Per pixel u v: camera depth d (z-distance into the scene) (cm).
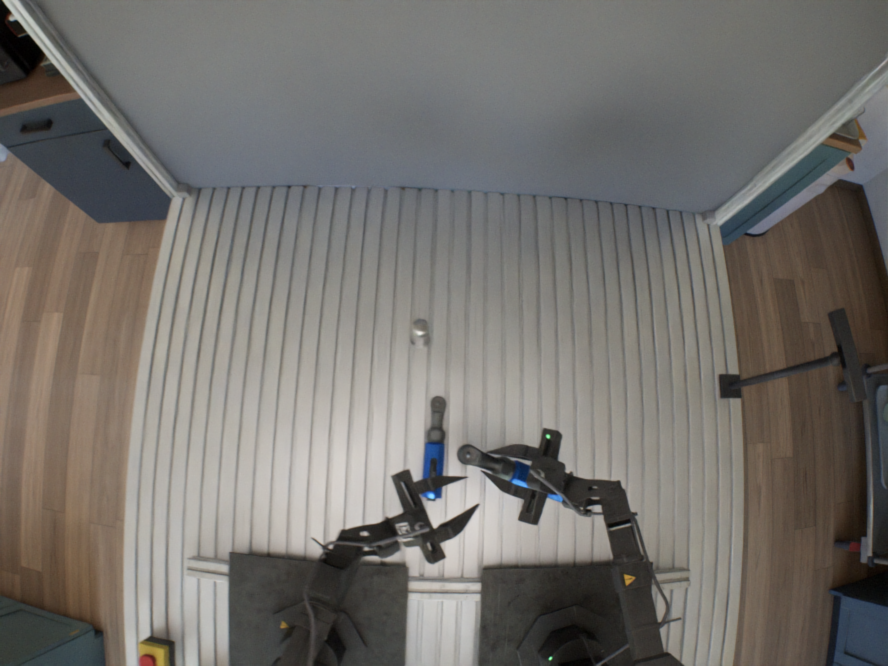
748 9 52.2
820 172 120.1
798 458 169.2
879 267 190.2
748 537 161.6
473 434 100.4
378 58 71.8
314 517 95.5
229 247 108.8
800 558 159.2
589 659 77.4
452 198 114.4
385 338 104.7
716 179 98.2
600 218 113.1
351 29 65.4
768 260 189.8
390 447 99.3
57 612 146.3
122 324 175.0
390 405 102.6
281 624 84.9
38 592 147.5
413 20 63.6
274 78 75.8
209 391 101.0
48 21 53.9
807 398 175.4
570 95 78.1
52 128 111.1
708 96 72.6
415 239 111.6
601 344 105.7
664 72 69.0
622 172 100.7
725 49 61.1
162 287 106.1
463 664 88.9
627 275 109.8
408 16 62.8
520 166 102.2
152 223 185.5
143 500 94.6
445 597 88.7
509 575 89.4
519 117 85.6
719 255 112.1
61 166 131.0
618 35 62.9
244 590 87.0
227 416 99.7
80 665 124.5
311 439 100.1
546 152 96.2
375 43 68.4
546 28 63.5
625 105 78.9
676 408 102.7
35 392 167.0
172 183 107.7
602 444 100.5
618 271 110.9
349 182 111.6
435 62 72.5
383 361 103.5
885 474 146.9
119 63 67.4
